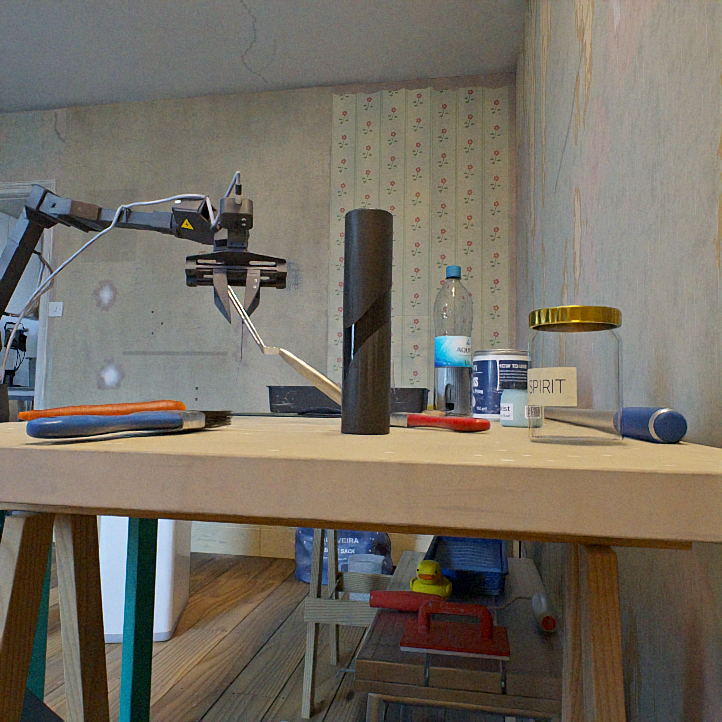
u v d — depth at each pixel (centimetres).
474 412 104.9
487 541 135.9
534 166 215.0
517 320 289.7
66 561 62.1
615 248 93.3
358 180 318.5
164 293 334.1
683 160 63.5
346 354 56.3
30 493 36.1
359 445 41.9
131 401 332.8
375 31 276.7
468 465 31.6
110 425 42.2
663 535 29.6
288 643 200.5
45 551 57.7
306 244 321.2
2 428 54.3
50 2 260.6
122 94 338.8
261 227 326.6
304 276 320.0
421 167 312.8
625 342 87.0
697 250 59.5
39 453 36.2
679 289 64.5
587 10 117.2
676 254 65.5
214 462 34.1
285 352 80.6
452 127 311.4
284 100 329.8
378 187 316.2
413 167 313.6
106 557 199.0
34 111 360.4
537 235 203.9
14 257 101.2
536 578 121.3
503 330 298.8
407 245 311.0
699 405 58.7
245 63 305.1
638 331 80.2
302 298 319.3
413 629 89.7
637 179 81.1
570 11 137.6
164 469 34.6
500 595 110.1
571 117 135.4
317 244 320.0
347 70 309.8
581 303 121.8
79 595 62.7
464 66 304.1
